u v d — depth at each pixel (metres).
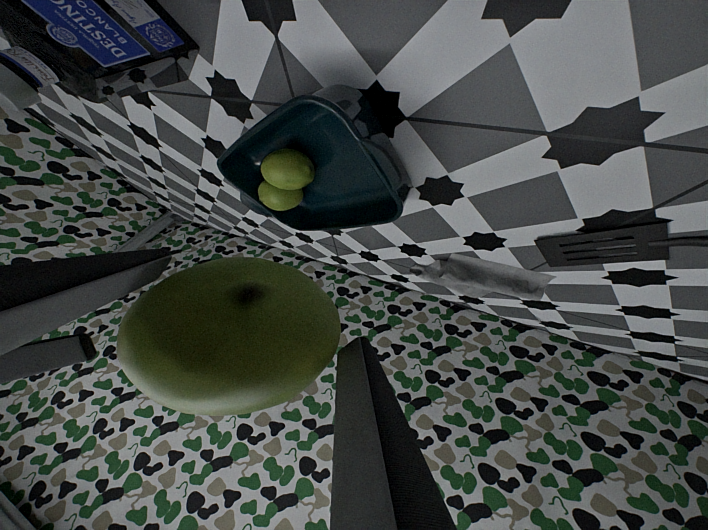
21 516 0.462
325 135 0.269
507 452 0.469
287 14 0.181
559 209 0.249
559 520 0.418
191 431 0.532
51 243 0.687
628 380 0.512
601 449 0.459
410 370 0.559
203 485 0.474
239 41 0.214
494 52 0.157
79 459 0.518
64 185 0.639
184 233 0.890
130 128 0.432
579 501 0.426
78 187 0.666
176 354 0.051
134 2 0.195
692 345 0.394
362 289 0.702
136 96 0.341
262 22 0.193
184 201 0.716
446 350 0.593
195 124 0.349
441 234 0.371
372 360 0.072
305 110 0.240
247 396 0.054
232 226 0.769
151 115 0.370
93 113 0.432
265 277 0.065
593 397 0.507
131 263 0.053
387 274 0.635
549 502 0.431
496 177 0.243
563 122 0.178
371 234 0.459
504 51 0.155
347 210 0.372
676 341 0.401
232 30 0.207
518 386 0.529
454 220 0.329
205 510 0.453
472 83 0.177
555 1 0.129
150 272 0.060
